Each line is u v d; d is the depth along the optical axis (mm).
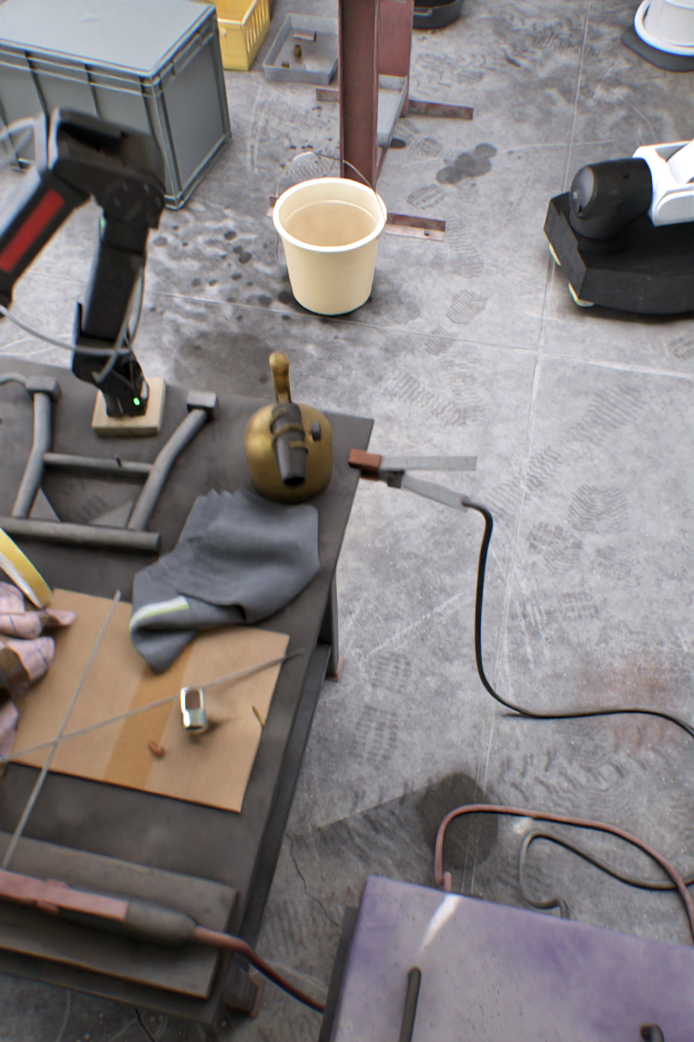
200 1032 1444
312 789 1666
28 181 905
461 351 2305
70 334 2336
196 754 946
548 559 1951
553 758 1701
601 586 1913
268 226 2585
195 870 885
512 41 3163
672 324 2363
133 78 2304
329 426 1100
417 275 2469
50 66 2369
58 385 1222
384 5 2606
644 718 1746
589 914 1545
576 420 2175
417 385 2238
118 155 902
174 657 999
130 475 1160
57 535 1084
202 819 913
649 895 1563
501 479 2073
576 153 2789
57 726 963
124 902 802
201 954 826
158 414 1195
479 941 921
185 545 1075
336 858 1597
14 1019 1453
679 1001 891
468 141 2824
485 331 2346
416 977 863
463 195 2669
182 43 2356
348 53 2224
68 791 928
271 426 979
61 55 2318
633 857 1599
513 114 2908
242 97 2959
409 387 2234
